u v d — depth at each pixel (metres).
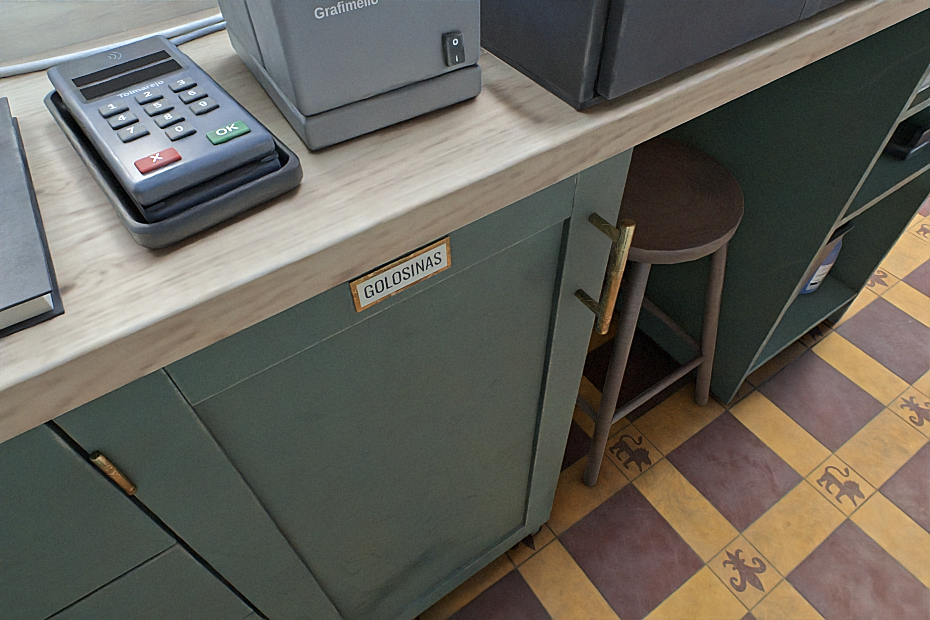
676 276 1.294
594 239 0.532
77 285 0.309
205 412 0.396
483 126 0.400
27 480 0.336
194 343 0.317
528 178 0.392
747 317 1.174
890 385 1.373
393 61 0.364
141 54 0.394
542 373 0.671
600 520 1.179
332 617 0.754
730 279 1.167
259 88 0.437
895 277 1.594
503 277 0.501
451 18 0.366
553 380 0.682
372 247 0.349
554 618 1.065
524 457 0.814
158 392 0.351
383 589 0.823
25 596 0.396
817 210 0.947
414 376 0.519
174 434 0.381
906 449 1.268
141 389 0.342
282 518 0.542
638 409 1.342
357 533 0.657
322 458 0.517
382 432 0.548
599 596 1.088
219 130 0.330
